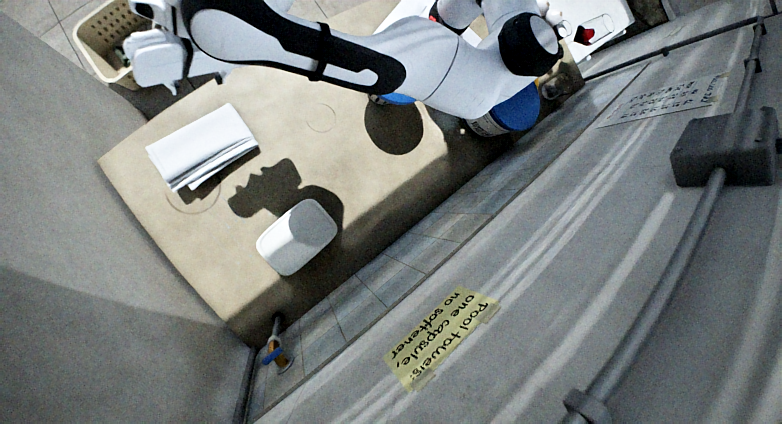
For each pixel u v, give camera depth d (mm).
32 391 185
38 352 217
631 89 746
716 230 236
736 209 233
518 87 435
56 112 497
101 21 993
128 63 1148
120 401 284
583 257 344
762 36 457
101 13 961
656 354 193
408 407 310
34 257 280
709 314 184
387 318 514
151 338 424
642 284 255
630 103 655
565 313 292
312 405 411
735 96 374
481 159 939
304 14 1521
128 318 401
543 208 510
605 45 1755
